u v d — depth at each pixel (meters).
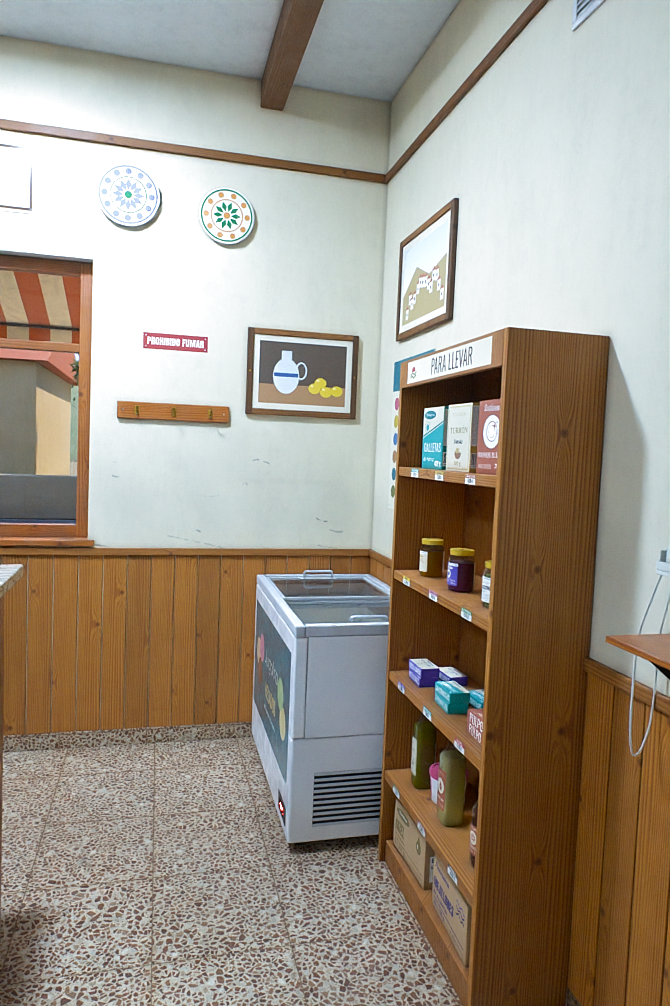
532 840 1.762
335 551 3.520
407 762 2.469
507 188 2.253
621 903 1.615
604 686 1.695
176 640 3.366
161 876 2.337
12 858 2.403
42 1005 1.784
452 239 2.624
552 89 2.004
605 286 1.742
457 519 2.451
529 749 1.741
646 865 1.537
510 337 1.650
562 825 1.780
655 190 1.573
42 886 2.259
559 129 1.963
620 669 1.650
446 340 2.705
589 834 1.739
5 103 3.030
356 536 3.561
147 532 3.304
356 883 2.342
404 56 3.045
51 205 3.103
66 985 1.853
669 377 1.515
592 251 1.798
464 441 2.007
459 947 1.904
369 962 1.982
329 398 3.461
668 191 1.532
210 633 3.404
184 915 2.148
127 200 3.155
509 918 1.761
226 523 3.393
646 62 1.613
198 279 3.280
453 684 2.117
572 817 1.786
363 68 3.153
